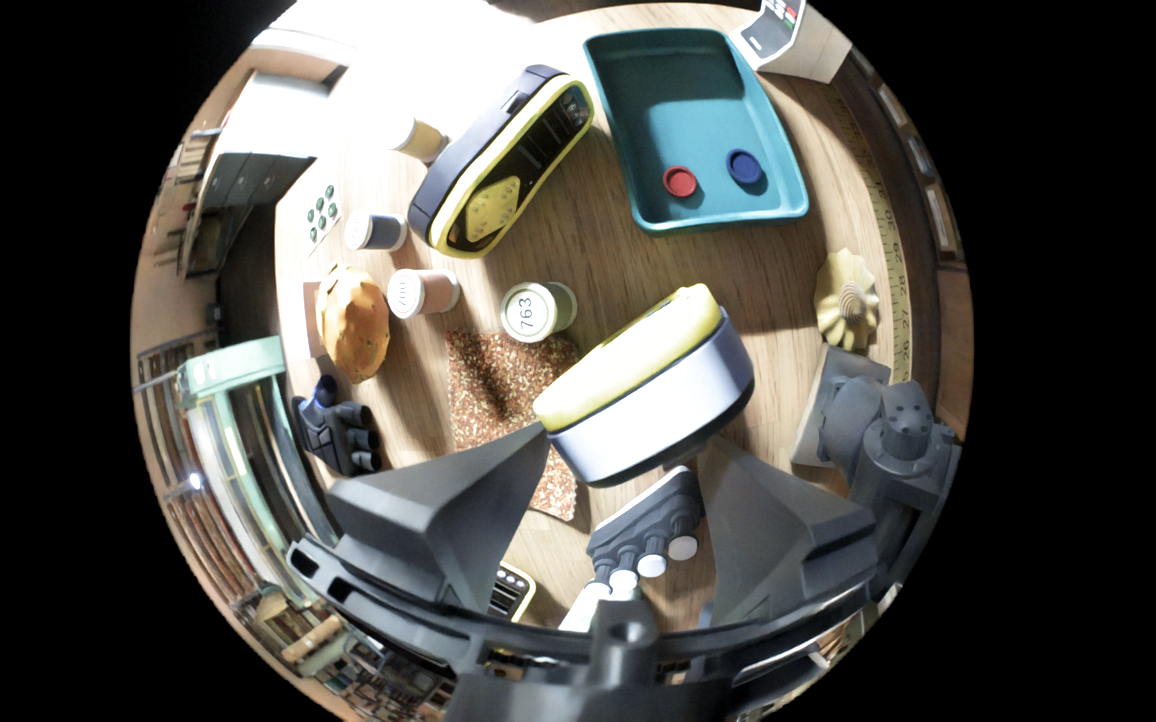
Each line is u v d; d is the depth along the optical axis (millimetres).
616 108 183
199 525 1165
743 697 112
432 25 1097
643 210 192
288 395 1892
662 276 201
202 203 853
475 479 71
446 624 52
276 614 1593
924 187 381
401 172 246
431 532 53
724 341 82
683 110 170
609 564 190
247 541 1232
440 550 56
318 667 735
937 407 527
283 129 1111
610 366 88
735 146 165
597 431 91
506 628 54
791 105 141
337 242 283
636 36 147
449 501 60
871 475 69
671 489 192
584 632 52
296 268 316
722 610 66
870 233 139
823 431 159
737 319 190
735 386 80
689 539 148
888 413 77
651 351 84
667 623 241
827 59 76
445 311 247
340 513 58
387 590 55
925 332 627
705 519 215
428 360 264
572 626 188
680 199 185
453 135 227
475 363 244
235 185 1063
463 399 254
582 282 217
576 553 254
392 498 57
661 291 203
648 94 175
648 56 166
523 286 180
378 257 266
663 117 176
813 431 168
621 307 212
